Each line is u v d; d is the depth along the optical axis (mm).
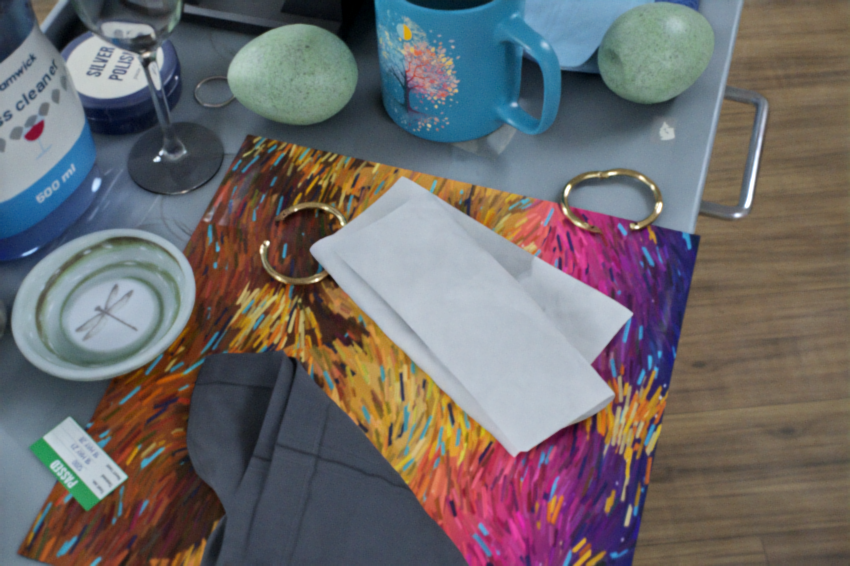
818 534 1452
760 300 1672
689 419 1555
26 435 574
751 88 1938
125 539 538
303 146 691
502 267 609
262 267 634
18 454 567
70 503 550
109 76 693
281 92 660
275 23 736
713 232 1750
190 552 534
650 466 557
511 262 632
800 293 1679
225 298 622
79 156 634
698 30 674
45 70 587
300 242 644
